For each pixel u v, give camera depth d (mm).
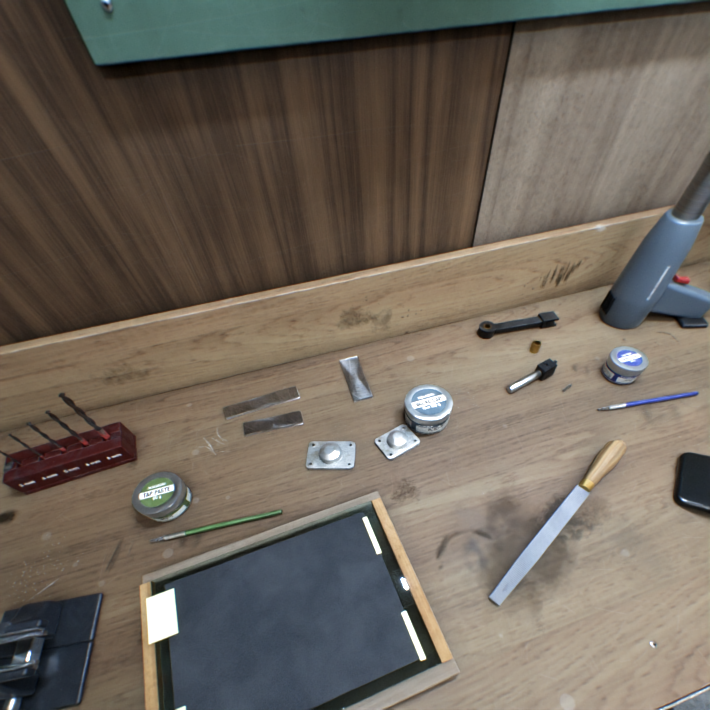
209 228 425
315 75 350
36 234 379
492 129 435
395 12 323
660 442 502
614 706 344
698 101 486
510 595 399
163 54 301
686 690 349
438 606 394
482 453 498
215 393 567
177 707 326
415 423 502
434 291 577
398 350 611
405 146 421
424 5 326
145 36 291
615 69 425
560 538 432
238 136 368
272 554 398
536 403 543
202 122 351
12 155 329
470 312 639
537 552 415
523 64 394
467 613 390
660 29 407
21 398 501
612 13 383
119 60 296
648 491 462
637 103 463
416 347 614
